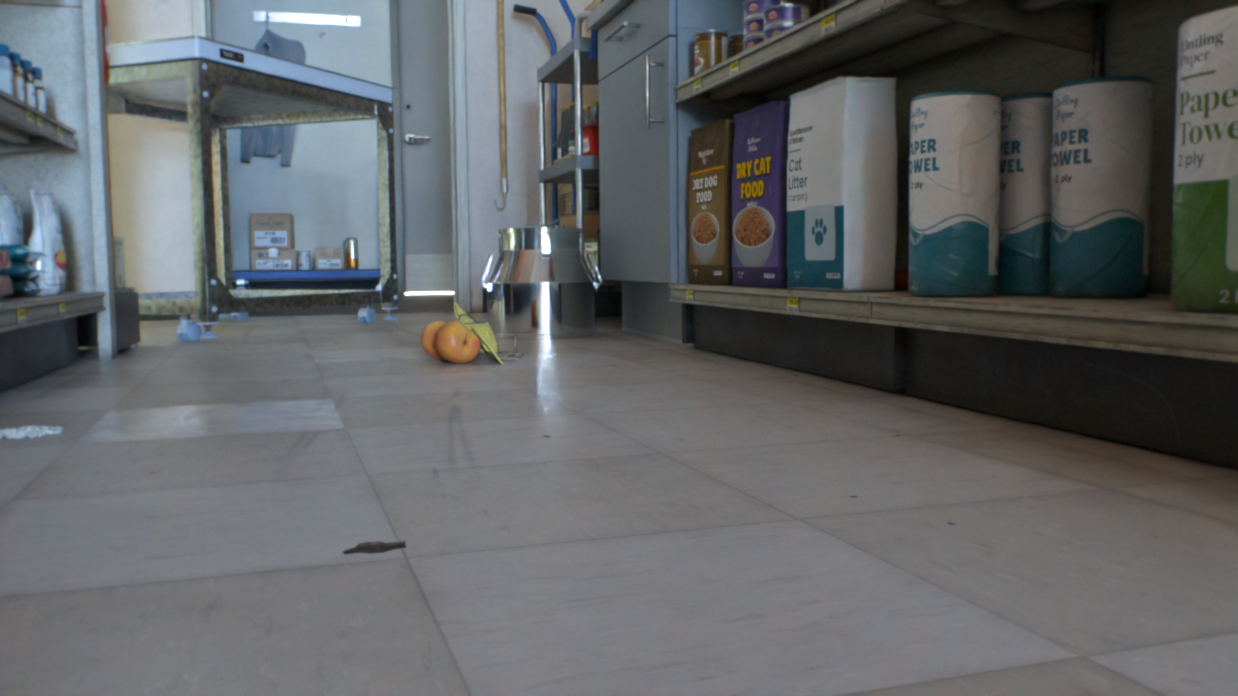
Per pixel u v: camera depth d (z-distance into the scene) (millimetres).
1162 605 613
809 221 1790
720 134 2191
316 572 695
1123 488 922
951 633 570
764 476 988
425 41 6712
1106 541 751
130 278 3855
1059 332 1143
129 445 1192
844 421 1317
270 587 663
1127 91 1306
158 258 3876
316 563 715
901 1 1456
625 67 2723
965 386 1399
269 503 896
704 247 2280
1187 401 1040
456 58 4120
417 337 2875
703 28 2403
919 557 716
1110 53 1585
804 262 1817
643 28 2565
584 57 3222
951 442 1160
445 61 6756
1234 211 954
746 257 2063
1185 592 636
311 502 899
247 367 2083
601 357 2225
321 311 4500
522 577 679
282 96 3037
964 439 1178
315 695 497
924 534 775
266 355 2353
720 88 2331
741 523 813
